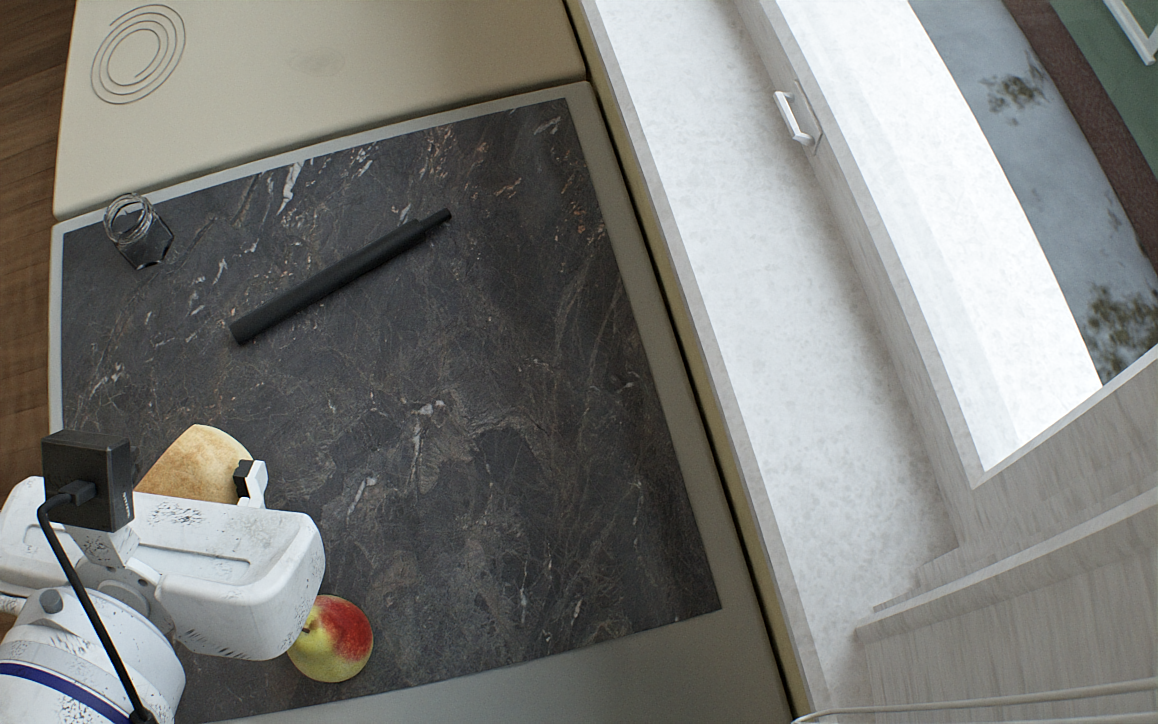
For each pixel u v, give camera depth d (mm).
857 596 461
